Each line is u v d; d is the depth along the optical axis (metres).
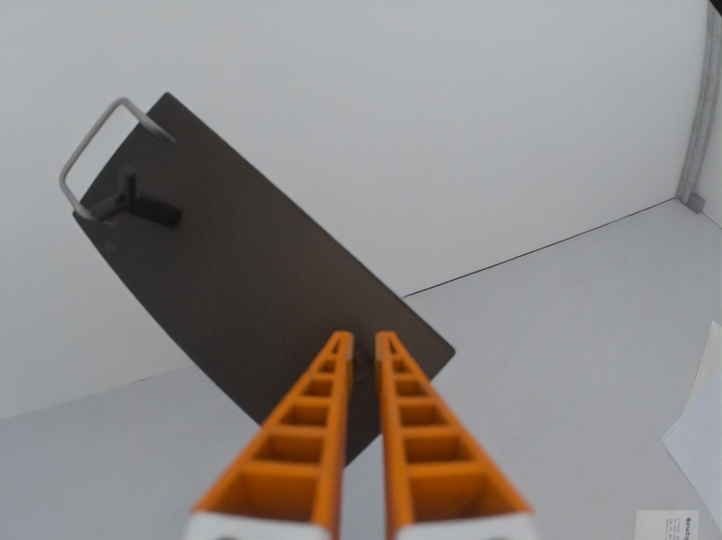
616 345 0.343
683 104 0.419
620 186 0.463
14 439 0.284
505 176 0.372
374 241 0.361
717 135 0.435
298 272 0.153
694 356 0.313
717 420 0.248
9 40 0.141
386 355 0.098
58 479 0.260
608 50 0.316
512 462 0.273
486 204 0.385
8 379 0.281
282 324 0.152
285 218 0.153
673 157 0.486
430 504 0.057
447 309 0.401
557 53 0.302
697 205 0.513
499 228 0.414
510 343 0.362
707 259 0.428
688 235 0.474
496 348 0.359
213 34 0.208
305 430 0.067
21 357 0.277
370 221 0.346
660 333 0.344
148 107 0.220
